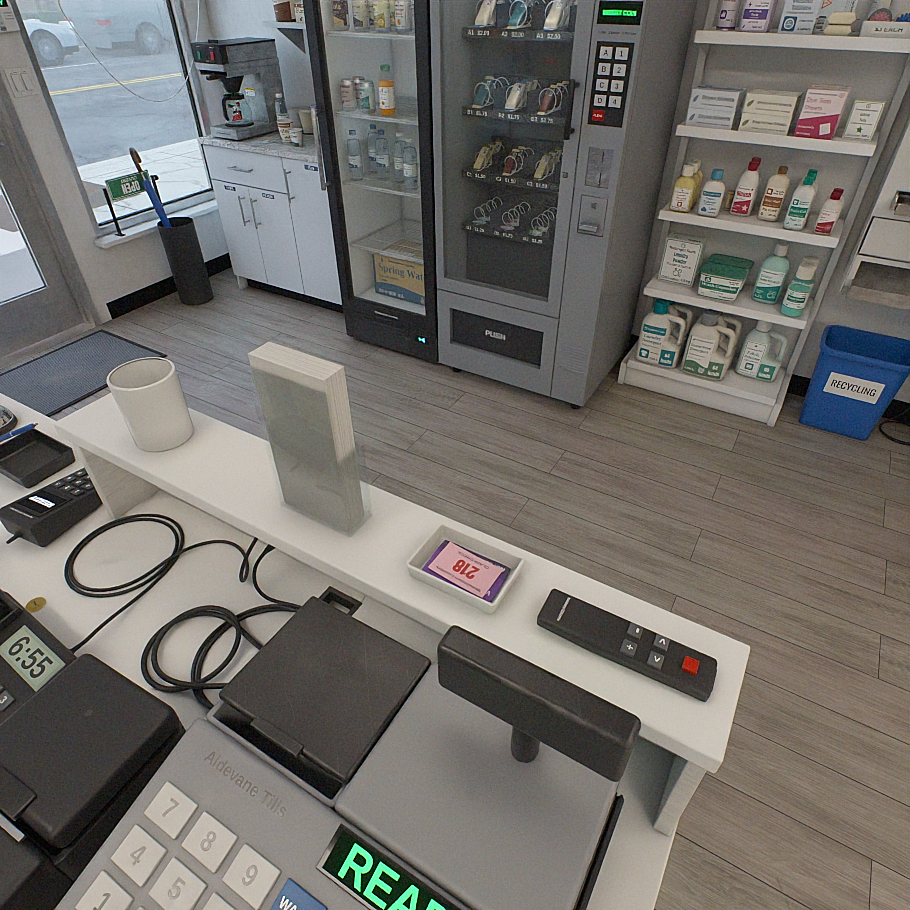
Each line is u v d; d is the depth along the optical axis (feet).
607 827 1.830
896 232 7.285
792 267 8.714
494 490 7.986
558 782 1.647
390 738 1.742
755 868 4.641
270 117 11.200
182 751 1.742
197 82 11.907
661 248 9.416
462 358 9.780
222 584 2.992
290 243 11.387
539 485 8.061
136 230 11.503
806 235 7.605
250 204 11.370
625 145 6.900
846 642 6.185
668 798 1.987
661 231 9.464
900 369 7.918
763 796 5.042
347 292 10.482
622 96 6.567
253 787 1.656
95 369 10.363
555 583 2.169
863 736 5.432
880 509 7.692
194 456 2.735
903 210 6.878
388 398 9.688
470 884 1.465
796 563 7.002
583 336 8.423
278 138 11.009
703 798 5.031
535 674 1.496
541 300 8.480
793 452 8.594
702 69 7.912
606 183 7.172
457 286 9.060
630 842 2.109
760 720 5.549
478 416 9.296
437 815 1.584
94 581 3.009
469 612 2.072
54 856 1.782
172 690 2.524
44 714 1.997
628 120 6.713
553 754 1.705
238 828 1.601
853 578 6.829
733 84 7.909
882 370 8.077
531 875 1.479
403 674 1.899
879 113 6.829
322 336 11.312
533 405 9.525
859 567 6.954
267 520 2.418
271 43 10.720
